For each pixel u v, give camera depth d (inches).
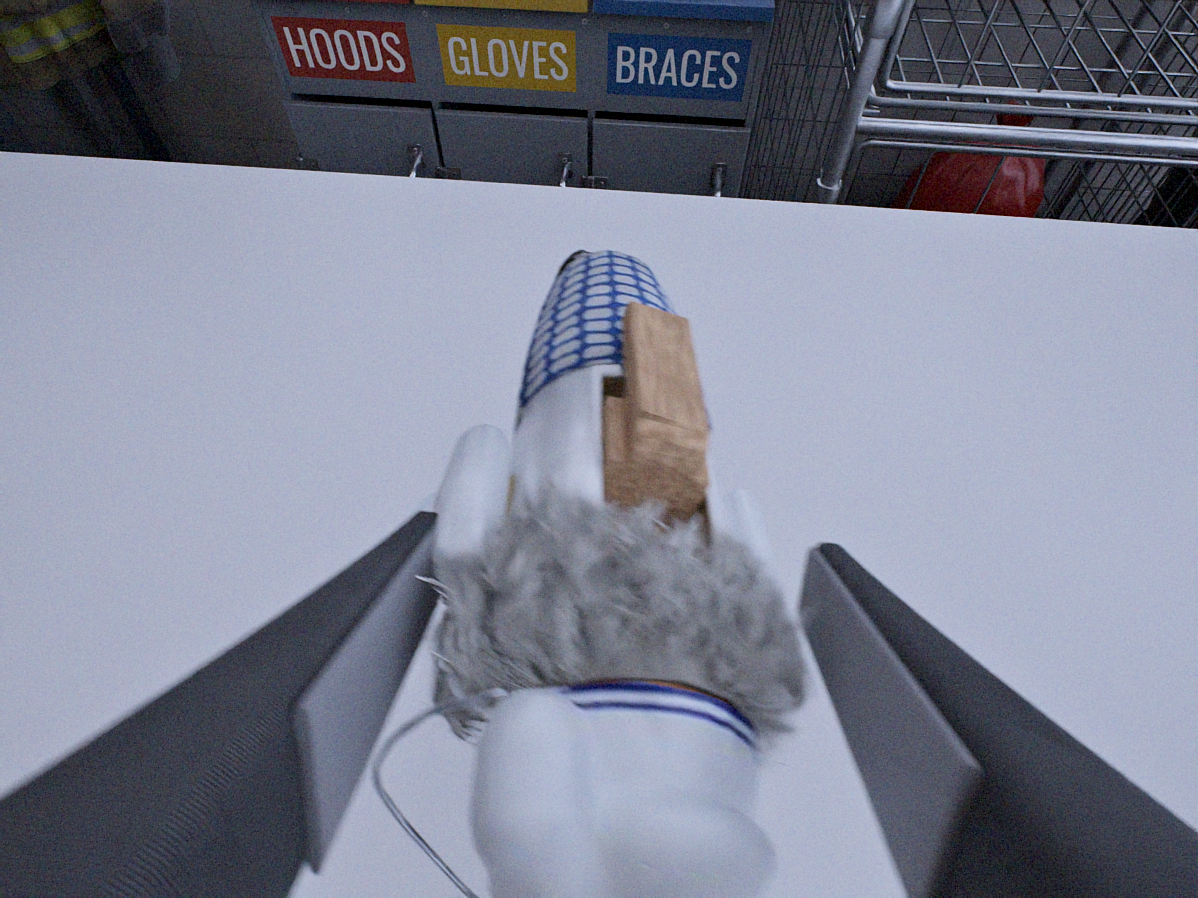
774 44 53.76
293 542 17.72
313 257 24.06
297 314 22.46
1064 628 16.32
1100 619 16.45
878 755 2.65
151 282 23.37
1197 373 20.85
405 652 3.16
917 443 19.41
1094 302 22.62
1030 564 17.27
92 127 66.59
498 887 2.43
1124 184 62.76
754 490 18.55
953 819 2.12
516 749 2.48
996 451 19.24
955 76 57.03
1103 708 15.27
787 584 17.00
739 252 24.11
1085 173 59.11
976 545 17.58
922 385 20.62
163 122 69.16
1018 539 17.67
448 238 24.61
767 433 19.63
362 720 2.62
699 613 2.94
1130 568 17.20
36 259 24.08
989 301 22.66
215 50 62.55
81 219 25.35
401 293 23.00
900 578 17.07
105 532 17.90
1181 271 23.47
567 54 38.97
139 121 66.04
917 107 28.76
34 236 24.80
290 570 17.27
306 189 26.32
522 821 2.33
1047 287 23.04
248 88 65.17
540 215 25.34
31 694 15.55
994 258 23.88
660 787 2.55
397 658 3.03
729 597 3.17
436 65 40.36
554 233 24.75
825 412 20.05
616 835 2.39
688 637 2.80
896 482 18.67
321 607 2.67
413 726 2.72
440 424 19.87
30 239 24.71
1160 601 16.70
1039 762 2.03
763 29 36.77
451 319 22.29
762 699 2.96
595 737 2.67
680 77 39.27
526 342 21.70
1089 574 17.11
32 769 14.65
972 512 18.13
